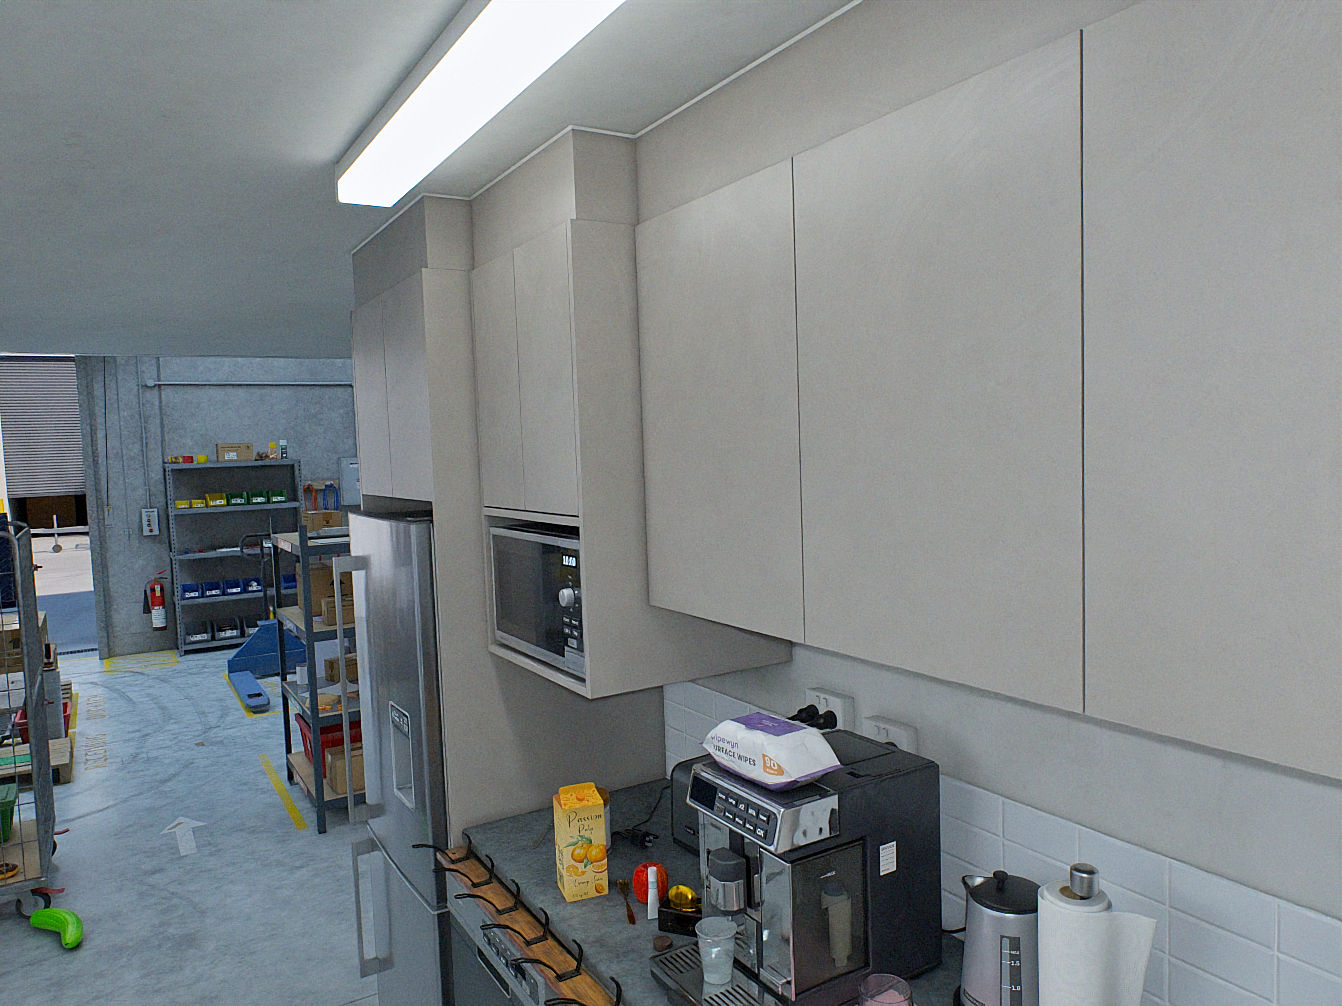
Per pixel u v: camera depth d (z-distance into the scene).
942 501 1.236
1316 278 0.843
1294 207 0.855
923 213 1.230
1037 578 1.118
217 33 1.355
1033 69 1.075
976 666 1.206
